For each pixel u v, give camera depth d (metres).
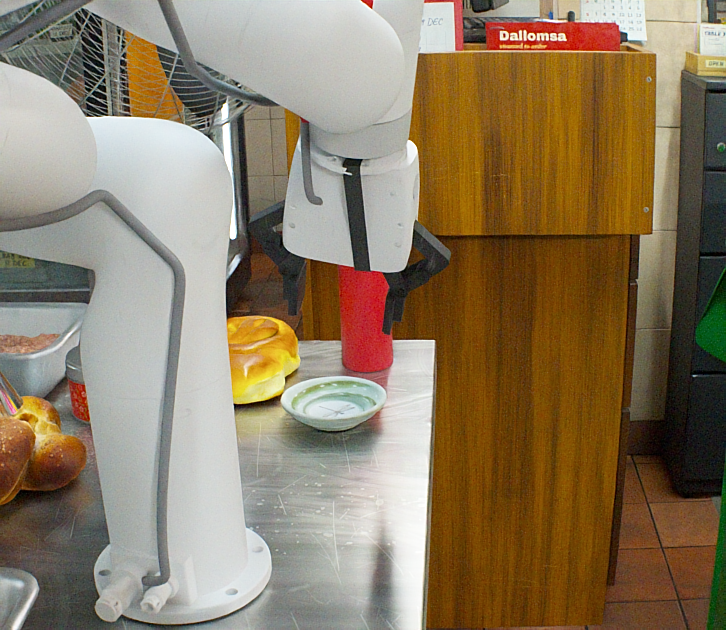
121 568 0.630
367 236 0.768
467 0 2.099
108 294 0.576
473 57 1.464
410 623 0.633
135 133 0.569
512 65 1.463
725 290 1.612
